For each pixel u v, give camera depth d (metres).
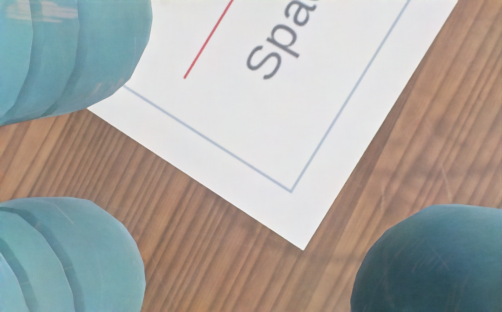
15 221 0.122
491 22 0.273
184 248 0.290
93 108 0.307
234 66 0.294
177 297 0.288
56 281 0.119
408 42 0.279
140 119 0.301
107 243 0.127
